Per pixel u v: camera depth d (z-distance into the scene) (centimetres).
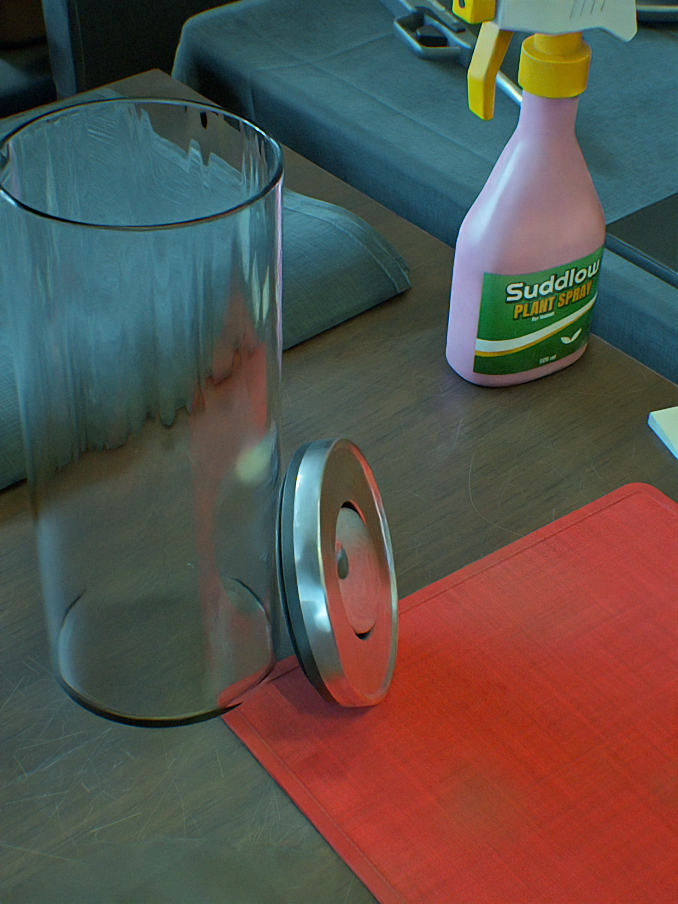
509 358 80.2
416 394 81.2
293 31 114.6
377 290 86.7
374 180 102.3
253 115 110.1
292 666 65.6
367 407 80.2
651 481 76.3
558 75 71.7
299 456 60.4
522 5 68.4
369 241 88.4
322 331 85.4
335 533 60.1
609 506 74.3
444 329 85.9
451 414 80.0
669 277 88.9
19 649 66.2
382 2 118.6
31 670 65.3
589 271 79.4
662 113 106.9
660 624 68.3
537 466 76.9
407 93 107.9
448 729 63.2
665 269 89.1
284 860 58.4
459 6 68.2
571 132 74.6
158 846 58.7
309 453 60.4
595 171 100.2
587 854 58.7
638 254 90.3
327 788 60.7
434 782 61.1
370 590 63.3
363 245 88.1
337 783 60.9
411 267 90.7
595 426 79.6
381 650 64.2
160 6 144.1
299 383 81.6
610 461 77.4
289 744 62.3
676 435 78.4
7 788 60.5
